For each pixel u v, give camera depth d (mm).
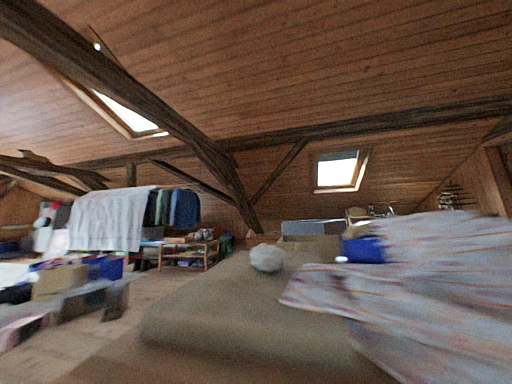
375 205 3477
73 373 152
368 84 1637
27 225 4235
